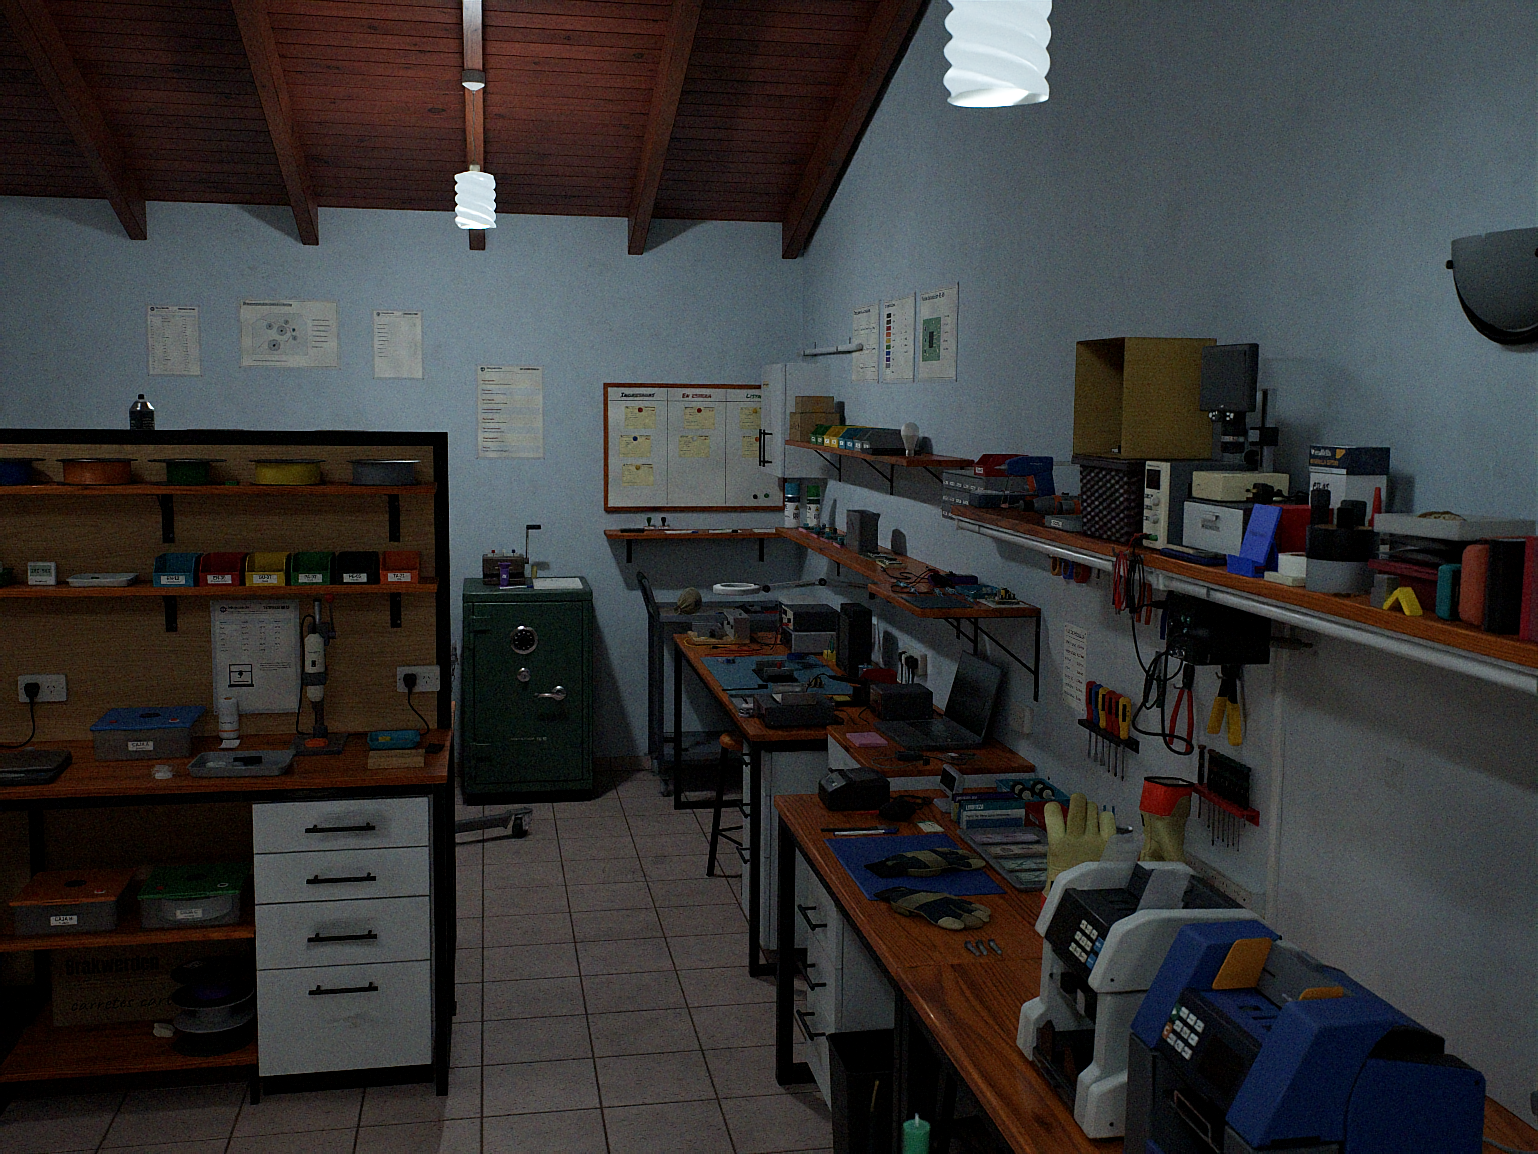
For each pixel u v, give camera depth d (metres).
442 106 6.032
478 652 6.661
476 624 6.632
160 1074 4.107
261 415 6.925
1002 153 4.495
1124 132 3.643
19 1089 4.018
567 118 6.170
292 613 4.306
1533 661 1.795
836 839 3.612
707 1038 4.356
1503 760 2.282
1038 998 2.452
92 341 6.761
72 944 3.799
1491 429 2.332
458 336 7.044
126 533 4.209
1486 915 2.326
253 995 4.209
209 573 4.090
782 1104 3.959
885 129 5.792
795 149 6.527
